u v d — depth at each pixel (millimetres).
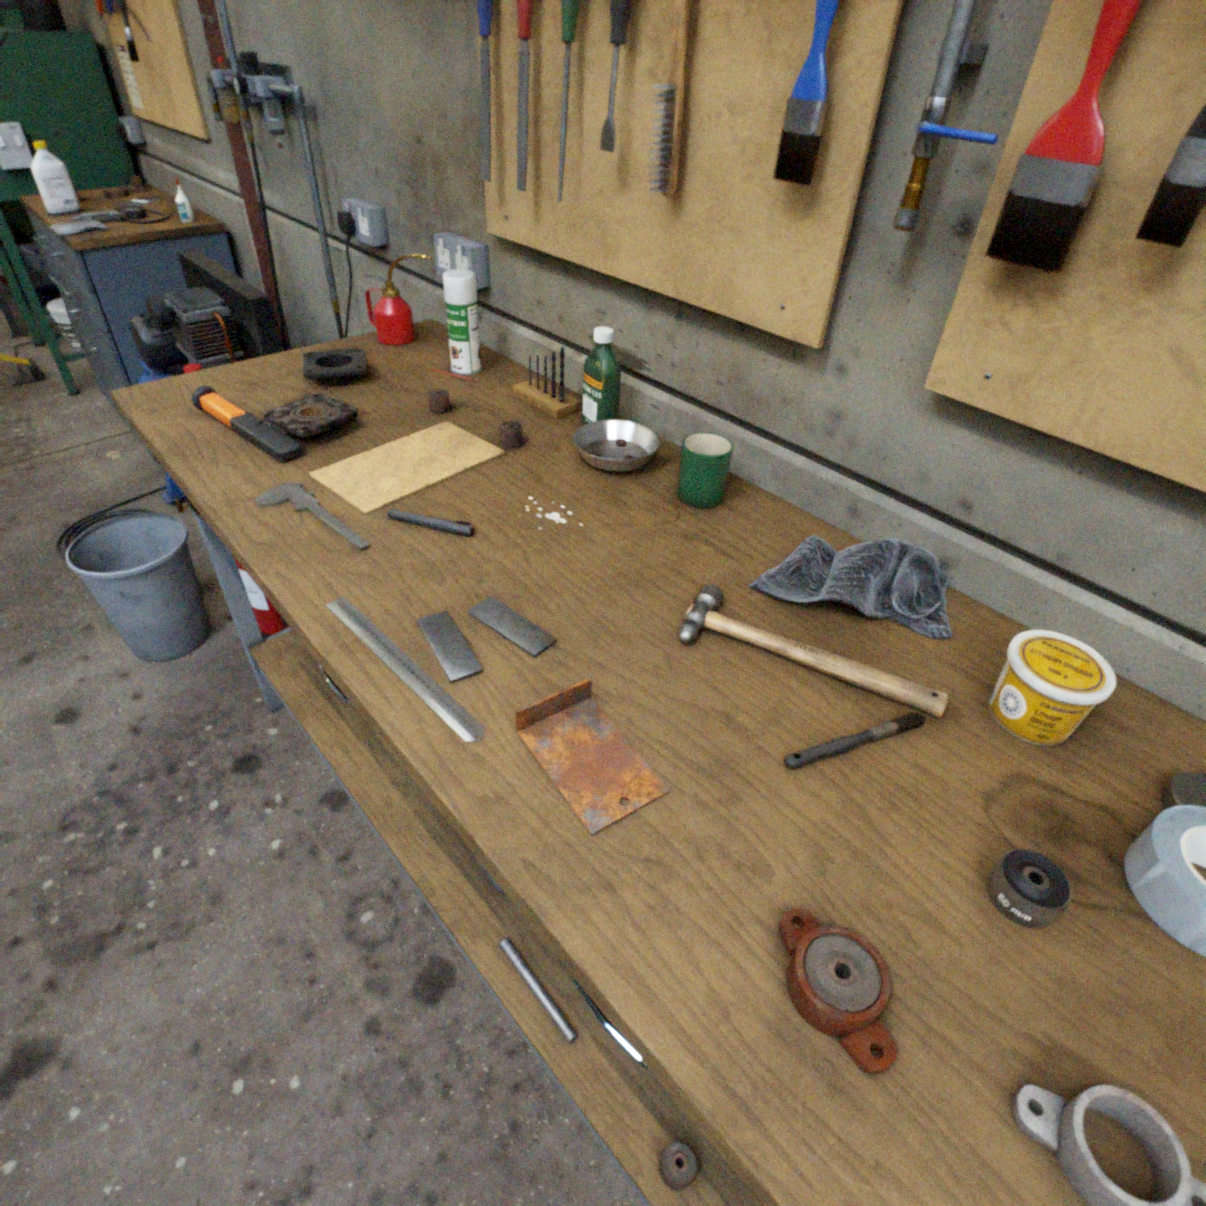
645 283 1162
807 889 638
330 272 2021
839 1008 529
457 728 764
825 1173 477
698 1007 557
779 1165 479
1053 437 829
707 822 688
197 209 2720
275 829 1673
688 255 1075
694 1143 1033
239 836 1655
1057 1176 479
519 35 1096
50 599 2270
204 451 1209
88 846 1615
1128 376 719
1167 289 667
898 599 937
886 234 879
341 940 1480
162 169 2973
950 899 636
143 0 2346
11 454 2976
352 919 1516
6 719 1887
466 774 720
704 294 1082
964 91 755
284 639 1823
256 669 1841
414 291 1801
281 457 1176
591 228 1203
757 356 1098
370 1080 1286
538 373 1393
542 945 1250
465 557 1005
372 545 1018
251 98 1920
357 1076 1290
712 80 930
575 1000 1182
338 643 859
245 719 1926
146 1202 1132
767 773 736
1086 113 633
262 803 1726
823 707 811
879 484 1036
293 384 1436
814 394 1049
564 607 929
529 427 1328
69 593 2297
